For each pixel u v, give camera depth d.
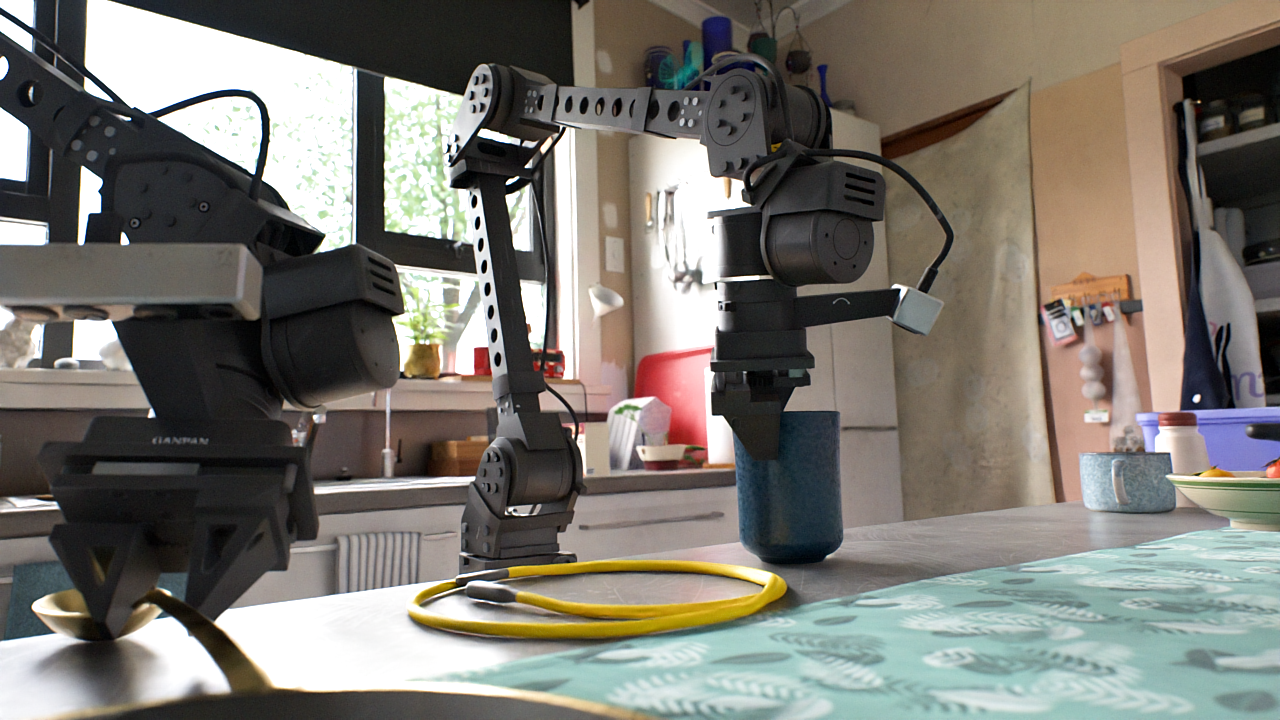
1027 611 0.403
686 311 2.529
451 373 2.409
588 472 1.847
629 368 2.708
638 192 2.747
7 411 1.703
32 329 1.740
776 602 0.443
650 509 1.929
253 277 0.353
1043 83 2.336
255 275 0.355
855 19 2.855
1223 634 0.351
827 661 0.318
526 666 0.323
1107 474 0.924
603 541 1.838
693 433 2.416
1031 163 2.349
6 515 1.192
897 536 0.738
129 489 0.359
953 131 2.571
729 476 2.062
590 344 2.600
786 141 0.536
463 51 2.418
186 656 0.365
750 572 0.510
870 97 2.788
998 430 2.382
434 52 2.359
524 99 0.853
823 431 0.579
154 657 0.365
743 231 0.575
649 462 2.139
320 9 2.170
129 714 0.238
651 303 2.663
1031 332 2.313
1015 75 2.400
